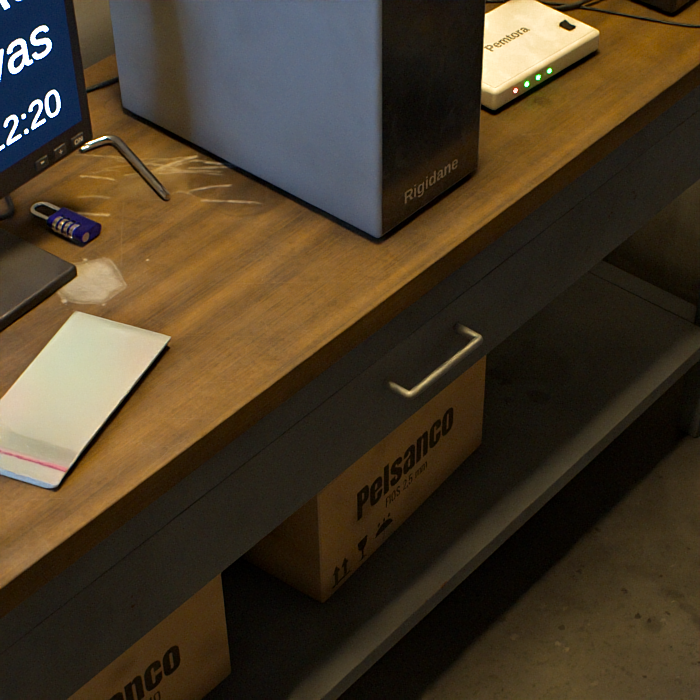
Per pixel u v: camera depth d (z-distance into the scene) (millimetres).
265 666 2030
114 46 2011
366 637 2064
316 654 2044
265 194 1776
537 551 2466
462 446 2258
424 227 1739
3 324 1607
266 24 1634
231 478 1607
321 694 2001
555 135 1864
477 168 1816
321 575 2063
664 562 2455
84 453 1494
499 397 2379
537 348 2456
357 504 2059
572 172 1848
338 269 1687
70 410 1515
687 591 2415
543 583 2422
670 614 2384
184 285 1665
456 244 1720
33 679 1501
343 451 1757
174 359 1586
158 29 1751
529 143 1852
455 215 1755
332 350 1621
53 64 1586
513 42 1938
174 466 1499
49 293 1645
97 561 1489
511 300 1903
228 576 2132
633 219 2065
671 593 2412
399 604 2103
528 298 1936
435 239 1725
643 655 2330
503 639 2347
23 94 1570
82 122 1657
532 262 1900
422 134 1681
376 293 1661
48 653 1501
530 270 1906
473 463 2284
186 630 1889
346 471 1995
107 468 1481
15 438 1489
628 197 2023
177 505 1549
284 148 1725
